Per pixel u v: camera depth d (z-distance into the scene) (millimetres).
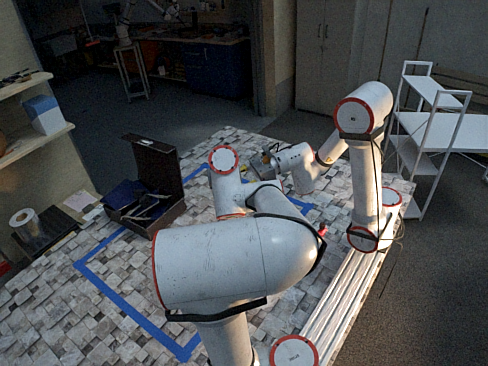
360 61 3656
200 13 4455
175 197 1443
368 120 741
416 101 3596
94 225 1405
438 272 2111
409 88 3492
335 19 3108
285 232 397
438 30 2969
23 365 906
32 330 1004
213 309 406
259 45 3399
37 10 5011
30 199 1726
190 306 400
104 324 1025
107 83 5666
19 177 1623
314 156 1153
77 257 1260
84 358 932
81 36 5974
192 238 386
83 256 1263
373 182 878
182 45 4304
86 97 5170
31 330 1004
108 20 5694
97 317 1045
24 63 1421
